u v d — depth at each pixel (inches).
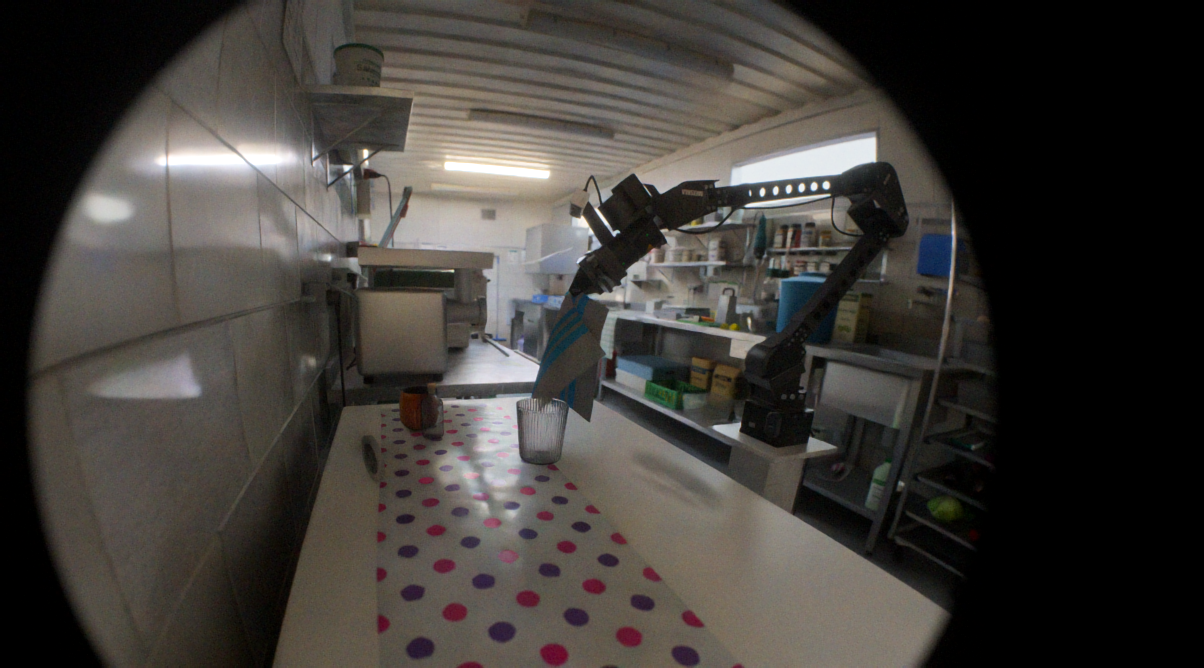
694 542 18.57
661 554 17.72
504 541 18.39
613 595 15.23
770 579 15.96
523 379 51.60
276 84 25.12
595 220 26.80
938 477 62.49
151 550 10.57
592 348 27.34
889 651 11.77
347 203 85.31
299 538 29.23
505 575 16.16
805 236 101.41
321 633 13.01
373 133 48.88
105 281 9.02
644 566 16.88
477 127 137.39
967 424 70.20
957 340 68.72
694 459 27.75
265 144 23.53
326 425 45.88
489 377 52.23
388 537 18.42
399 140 51.83
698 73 89.73
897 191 25.58
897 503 72.59
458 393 48.72
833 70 75.29
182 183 13.11
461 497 21.95
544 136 144.73
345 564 16.53
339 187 68.95
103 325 9.00
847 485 80.60
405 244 251.17
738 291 129.97
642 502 22.07
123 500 9.51
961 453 54.59
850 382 73.83
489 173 196.83
